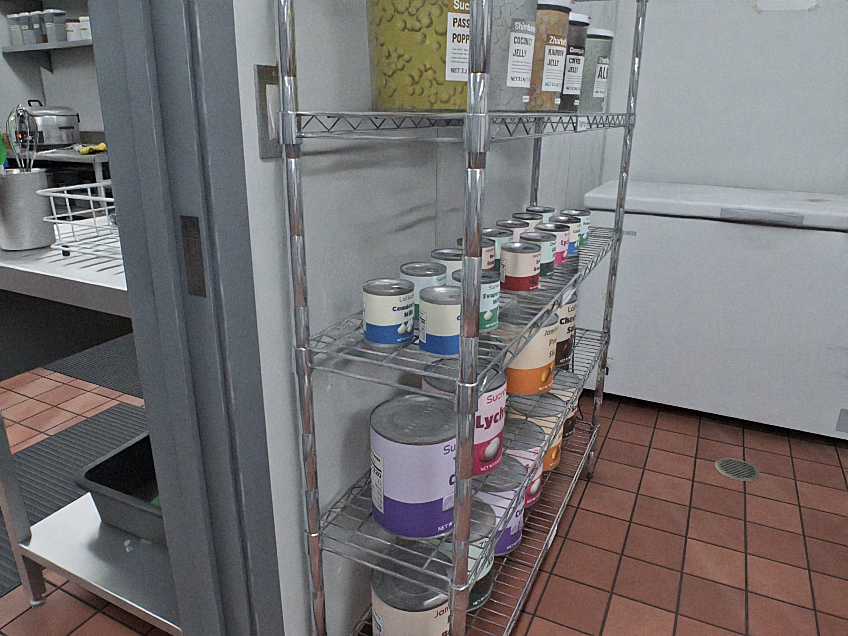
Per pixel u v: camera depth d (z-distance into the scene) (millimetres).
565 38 1105
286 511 963
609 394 2624
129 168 747
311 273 927
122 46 695
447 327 816
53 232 1236
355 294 1053
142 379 866
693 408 2391
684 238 2226
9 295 1335
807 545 1705
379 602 1035
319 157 900
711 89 2638
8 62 4291
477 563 908
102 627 1410
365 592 1274
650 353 2405
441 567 1102
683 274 2264
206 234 724
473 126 654
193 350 790
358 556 1218
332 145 925
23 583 1439
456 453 795
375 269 1103
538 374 1425
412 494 927
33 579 1434
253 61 746
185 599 976
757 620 1449
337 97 917
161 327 786
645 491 1955
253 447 845
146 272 787
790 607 1487
